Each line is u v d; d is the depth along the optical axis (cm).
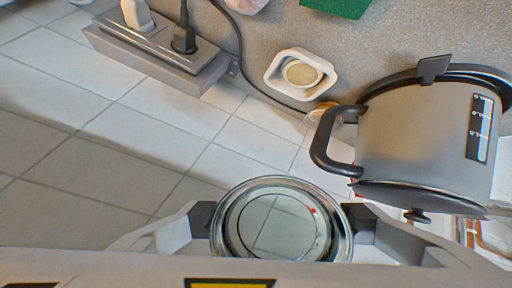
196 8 26.0
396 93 23.8
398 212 50.5
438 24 18.4
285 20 23.3
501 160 54.7
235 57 32.1
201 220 8.1
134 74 35.4
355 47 23.6
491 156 17.6
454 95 20.0
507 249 65.1
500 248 63.6
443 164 17.0
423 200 17.4
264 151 40.8
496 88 21.4
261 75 34.9
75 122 29.6
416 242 6.0
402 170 18.3
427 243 5.7
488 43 18.5
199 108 38.2
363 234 7.4
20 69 29.0
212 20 27.0
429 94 21.0
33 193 25.3
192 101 38.1
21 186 25.1
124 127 32.0
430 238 5.8
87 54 33.3
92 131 30.1
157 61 27.1
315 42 24.8
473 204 15.5
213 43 31.3
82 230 26.0
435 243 5.5
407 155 18.7
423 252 5.8
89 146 29.3
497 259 61.0
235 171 36.9
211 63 30.5
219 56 31.5
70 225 25.7
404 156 18.8
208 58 28.0
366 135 24.5
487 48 18.9
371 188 20.2
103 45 26.2
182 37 23.8
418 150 18.4
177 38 24.2
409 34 20.1
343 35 22.6
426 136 18.8
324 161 22.8
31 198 25.1
